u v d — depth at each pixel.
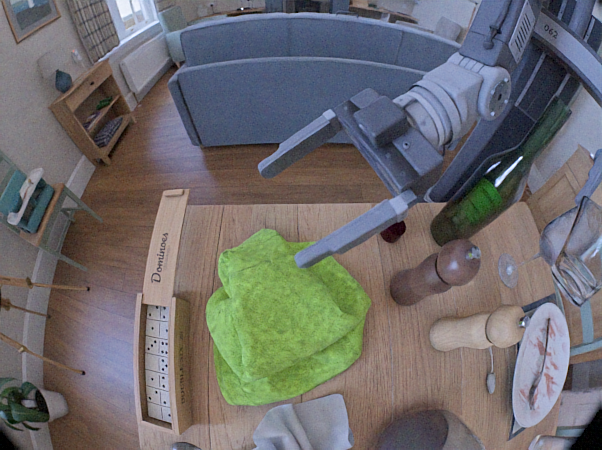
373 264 0.313
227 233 0.343
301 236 0.340
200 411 0.194
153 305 0.249
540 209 1.014
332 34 0.897
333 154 1.474
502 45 0.104
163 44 2.116
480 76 0.130
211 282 0.300
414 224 0.348
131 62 1.624
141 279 1.006
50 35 0.583
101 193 1.330
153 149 1.555
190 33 0.844
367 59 1.010
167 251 0.279
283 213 0.362
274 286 0.241
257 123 1.277
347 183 1.342
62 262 1.002
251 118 1.242
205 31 0.848
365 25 0.843
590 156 0.495
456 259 0.163
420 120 0.156
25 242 0.713
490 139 0.557
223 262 0.267
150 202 1.278
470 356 0.217
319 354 0.226
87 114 1.267
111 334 0.813
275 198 1.286
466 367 0.209
